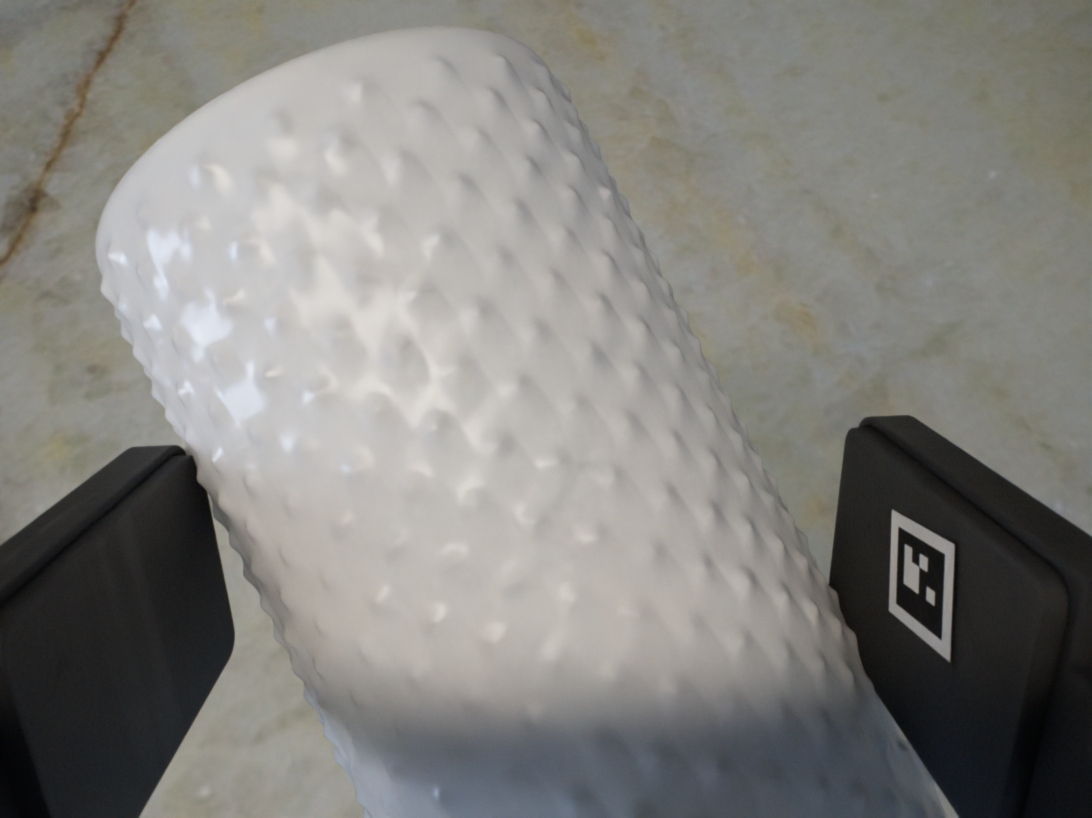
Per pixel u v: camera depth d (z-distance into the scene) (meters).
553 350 0.077
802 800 0.076
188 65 0.412
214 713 0.289
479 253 0.076
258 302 0.075
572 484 0.075
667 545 0.077
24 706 0.060
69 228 0.374
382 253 0.074
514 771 0.073
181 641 0.086
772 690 0.078
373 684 0.078
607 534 0.074
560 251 0.080
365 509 0.074
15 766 0.061
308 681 0.088
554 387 0.076
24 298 0.359
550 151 0.085
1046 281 0.351
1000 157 0.377
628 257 0.089
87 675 0.068
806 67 0.402
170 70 0.411
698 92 0.398
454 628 0.073
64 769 0.064
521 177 0.080
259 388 0.076
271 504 0.079
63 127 0.398
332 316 0.074
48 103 0.404
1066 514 0.310
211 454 0.083
